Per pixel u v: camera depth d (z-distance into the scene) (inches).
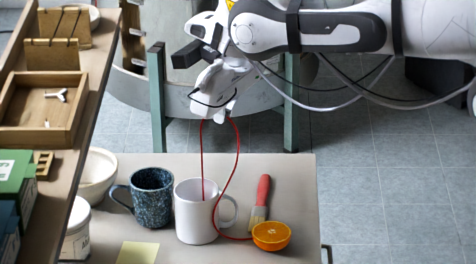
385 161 146.41
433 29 60.68
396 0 61.72
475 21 59.46
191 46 73.01
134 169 87.28
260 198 82.78
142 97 142.65
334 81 166.11
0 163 58.69
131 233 79.83
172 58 71.97
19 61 75.35
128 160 88.46
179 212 77.59
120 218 81.48
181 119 156.78
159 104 139.92
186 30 72.02
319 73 168.42
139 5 135.69
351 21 61.88
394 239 131.33
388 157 147.27
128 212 82.14
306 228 80.09
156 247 78.29
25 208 58.04
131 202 83.28
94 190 80.66
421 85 163.54
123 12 137.84
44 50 71.69
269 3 64.63
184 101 140.59
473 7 59.65
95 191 80.76
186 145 150.60
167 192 78.64
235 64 72.50
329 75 167.81
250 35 64.64
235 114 141.93
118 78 144.21
